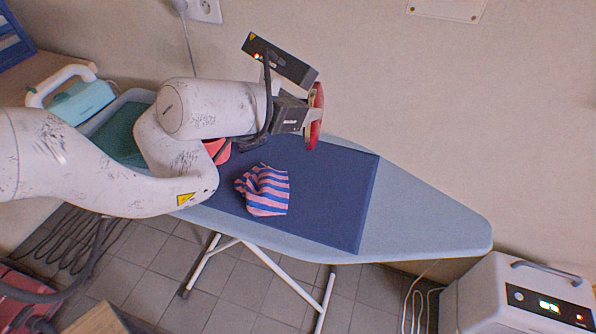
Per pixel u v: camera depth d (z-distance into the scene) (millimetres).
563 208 910
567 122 728
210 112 344
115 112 929
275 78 427
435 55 720
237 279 1467
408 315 1369
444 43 695
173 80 336
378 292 1434
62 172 272
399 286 1453
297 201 716
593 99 673
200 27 888
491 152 857
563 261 1072
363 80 832
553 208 923
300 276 1480
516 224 1022
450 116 820
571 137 750
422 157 953
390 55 757
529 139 791
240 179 755
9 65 1076
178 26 912
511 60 673
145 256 1539
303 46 820
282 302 1400
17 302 1196
